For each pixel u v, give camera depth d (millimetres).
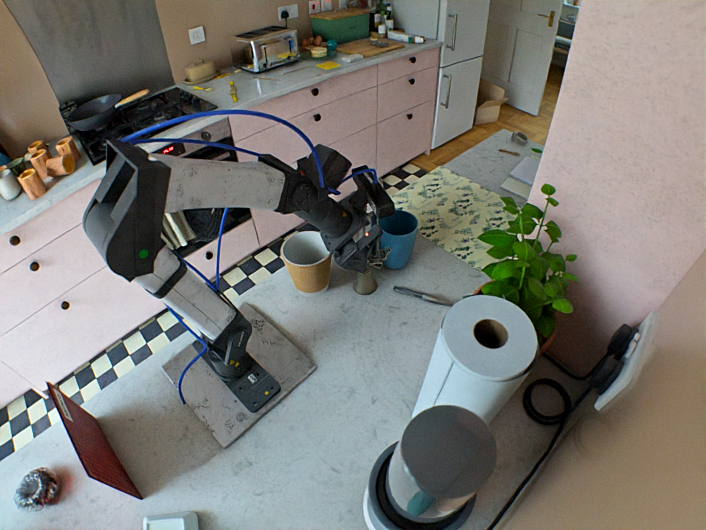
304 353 706
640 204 410
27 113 1348
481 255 867
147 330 1823
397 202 1012
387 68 2062
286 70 1840
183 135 1429
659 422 226
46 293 1315
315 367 678
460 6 2159
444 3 2067
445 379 441
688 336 272
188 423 608
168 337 1794
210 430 591
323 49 1950
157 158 380
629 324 506
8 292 1179
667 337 334
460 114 2887
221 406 622
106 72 1528
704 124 306
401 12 2334
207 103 1565
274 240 2259
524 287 496
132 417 611
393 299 788
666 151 351
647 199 399
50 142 1496
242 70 1899
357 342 719
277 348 703
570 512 267
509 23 3075
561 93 418
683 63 293
